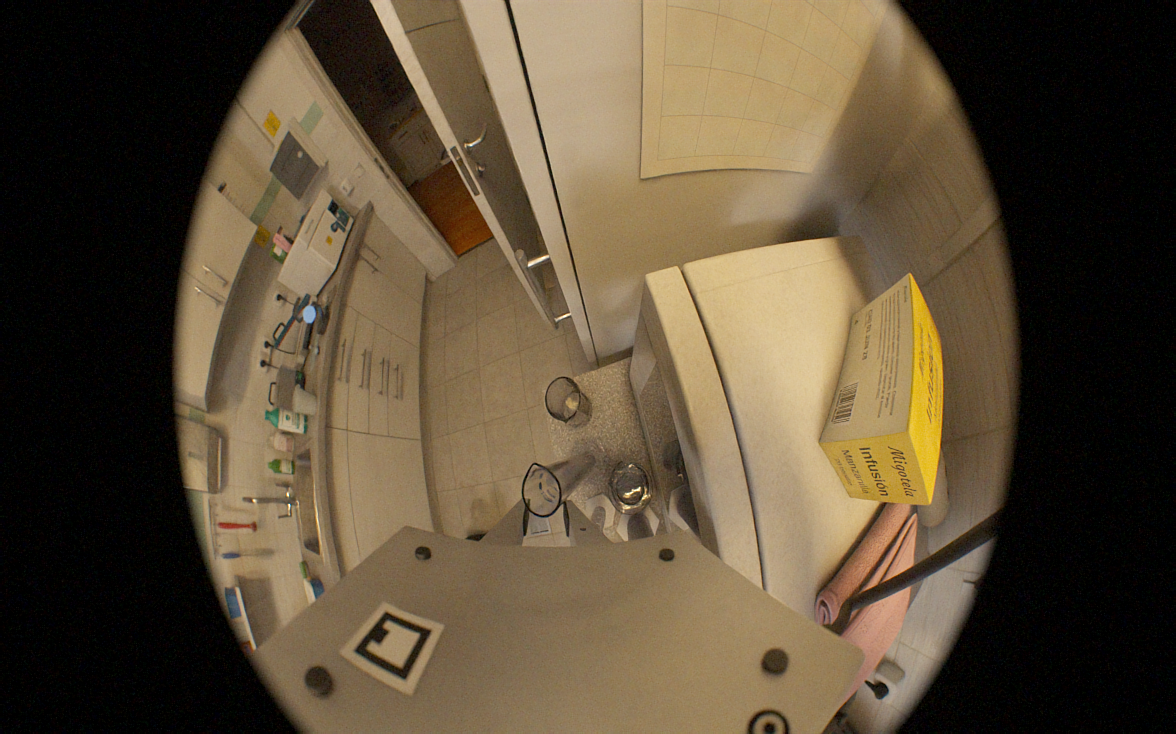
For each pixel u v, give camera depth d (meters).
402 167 2.178
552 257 0.186
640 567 0.064
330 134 0.367
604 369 0.418
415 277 1.407
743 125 0.100
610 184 0.137
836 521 0.092
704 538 0.134
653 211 0.168
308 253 0.497
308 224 0.450
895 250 0.122
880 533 0.064
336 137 0.409
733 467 0.118
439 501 1.247
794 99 0.072
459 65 0.404
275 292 0.402
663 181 0.143
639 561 0.068
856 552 0.073
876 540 0.064
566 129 0.097
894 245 0.121
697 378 0.133
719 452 0.121
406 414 1.125
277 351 0.441
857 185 0.131
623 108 0.092
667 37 0.056
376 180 0.779
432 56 0.244
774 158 0.122
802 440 0.113
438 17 0.211
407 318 1.278
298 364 0.548
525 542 1.155
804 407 0.118
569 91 0.078
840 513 0.093
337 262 0.699
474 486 1.259
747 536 0.106
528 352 1.435
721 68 0.067
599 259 0.204
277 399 0.357
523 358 1.429
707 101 0.087
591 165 0.121
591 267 0.211
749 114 0.091
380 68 0.849
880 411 0.063
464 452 1.317
